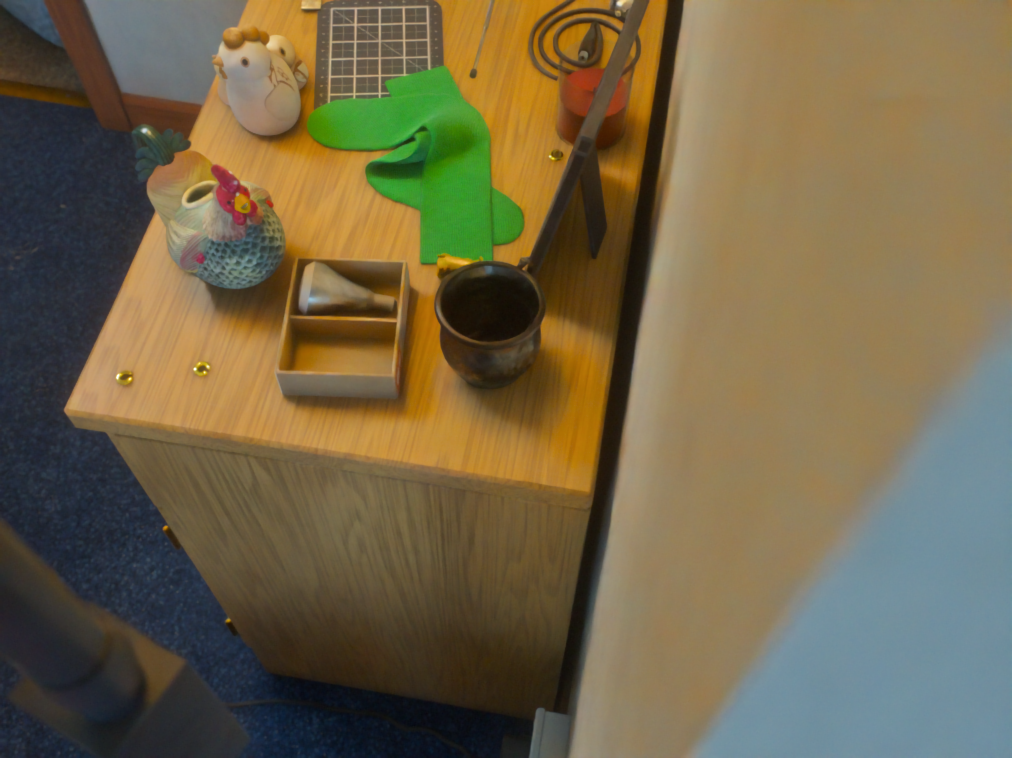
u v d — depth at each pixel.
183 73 1.933
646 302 0.861
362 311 0.942
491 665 1.307
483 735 1.486
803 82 0.216
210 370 0.911
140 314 0.944
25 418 1.746
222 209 0.868
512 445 0.877
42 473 1.694
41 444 1.721
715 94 0.460
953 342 0.099
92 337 1.828
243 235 0.888
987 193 0.097
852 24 0.175
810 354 0.163
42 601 0.311
